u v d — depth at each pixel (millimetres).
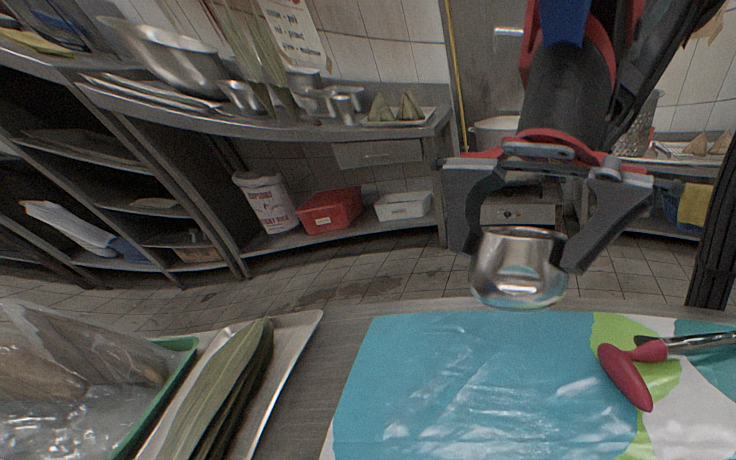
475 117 1797
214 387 403
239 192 2072
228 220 2002
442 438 396
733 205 512
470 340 472
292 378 452
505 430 399
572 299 517
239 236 2101
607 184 210
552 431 398
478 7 1539
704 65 1653
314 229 1984
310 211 1856
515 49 1604
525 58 204
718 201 523
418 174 2109
